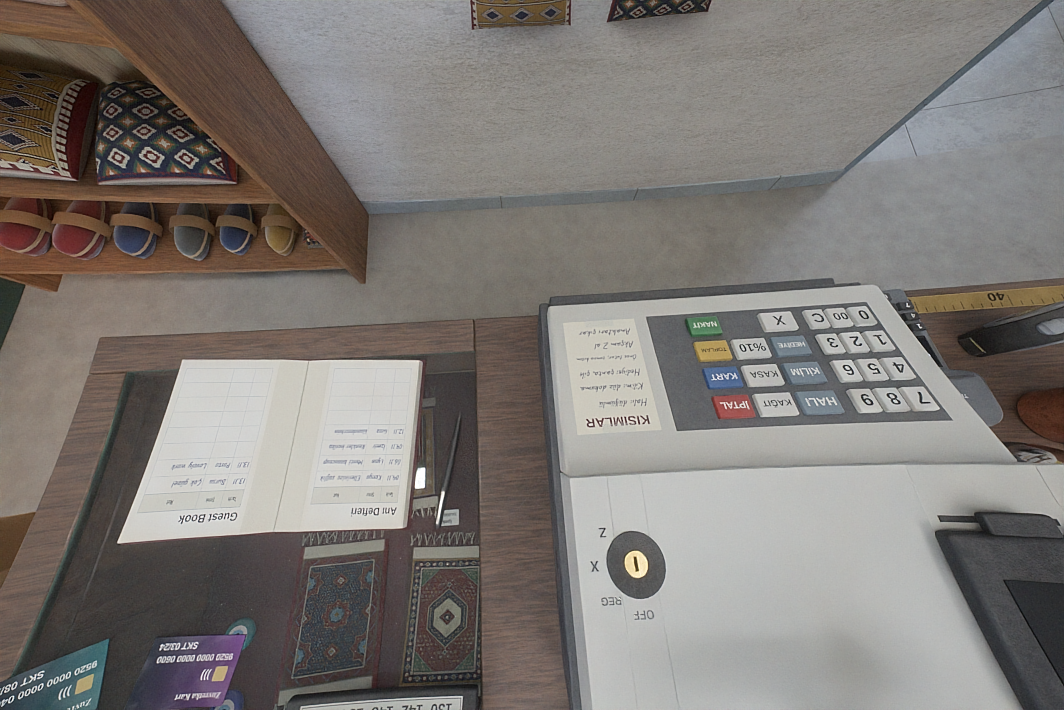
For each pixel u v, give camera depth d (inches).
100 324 57.33
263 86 39.80
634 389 13.24
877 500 10.88
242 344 19.71
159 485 17.35
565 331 14.49
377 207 61.70
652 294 16.79
